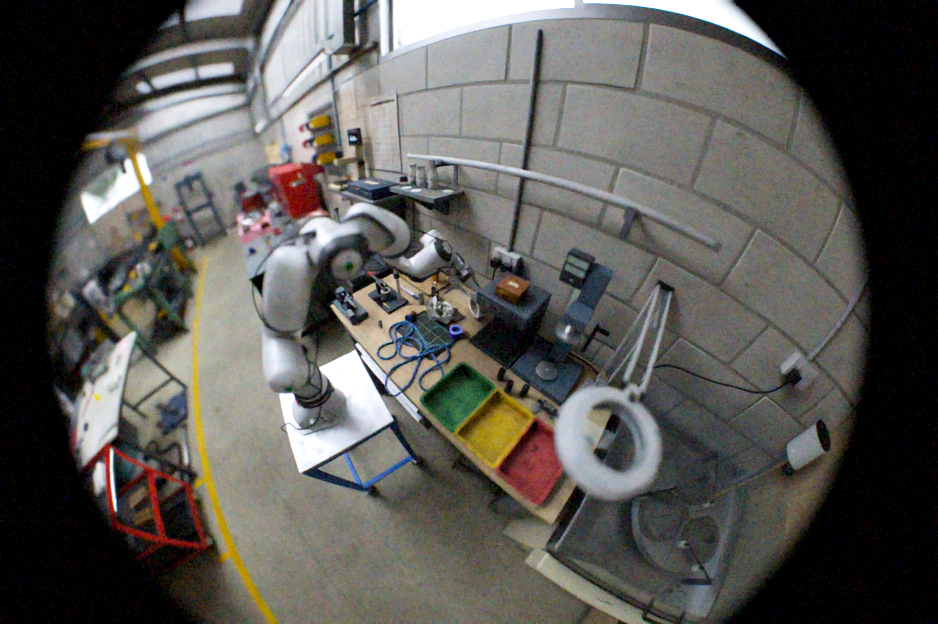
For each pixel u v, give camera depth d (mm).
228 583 488
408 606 681
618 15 243
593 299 599
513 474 564
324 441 659
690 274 479
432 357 863
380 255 622
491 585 785
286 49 1242
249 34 1299
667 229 478
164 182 2723
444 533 1005
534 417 695
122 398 584
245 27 1203
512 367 805
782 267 269
